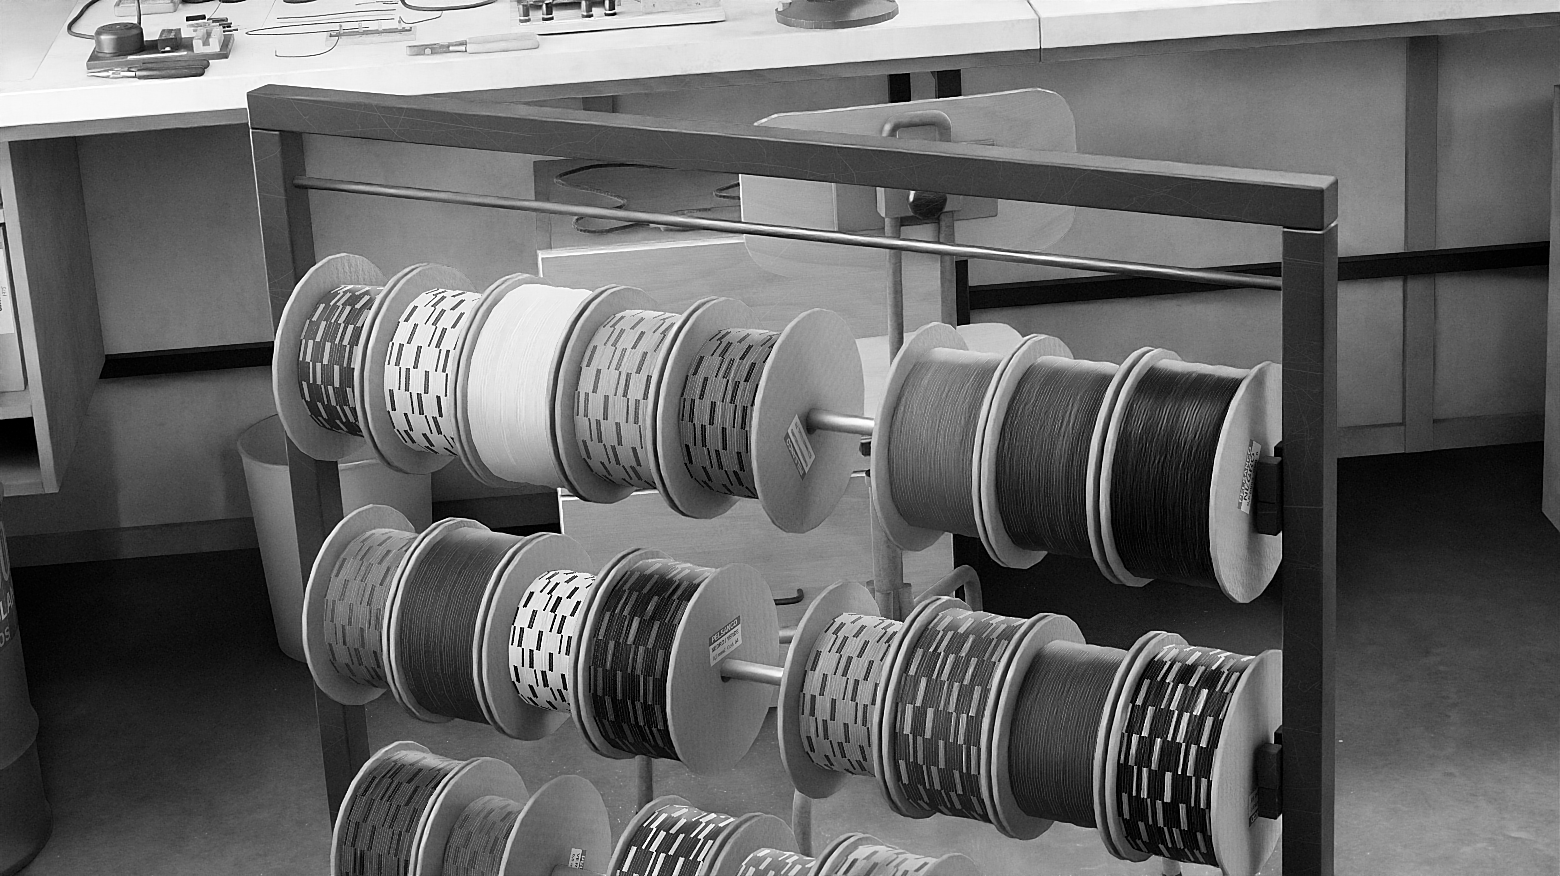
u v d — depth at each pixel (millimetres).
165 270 4634
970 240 3263
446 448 2056
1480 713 4008
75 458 4719
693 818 2116
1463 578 4415
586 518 4020
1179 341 4810
